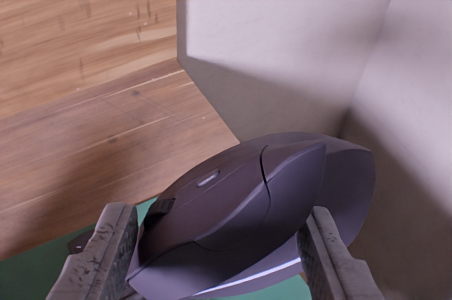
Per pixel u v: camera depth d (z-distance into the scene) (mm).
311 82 668
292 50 576
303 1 512
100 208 304
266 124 684
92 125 364
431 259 729
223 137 366
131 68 413
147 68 425
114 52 386
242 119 632
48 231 284
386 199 810
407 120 688
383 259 880
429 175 677
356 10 592
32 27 315
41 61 344
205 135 366
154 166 337
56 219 292
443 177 646
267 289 264
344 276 100
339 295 94
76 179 321
